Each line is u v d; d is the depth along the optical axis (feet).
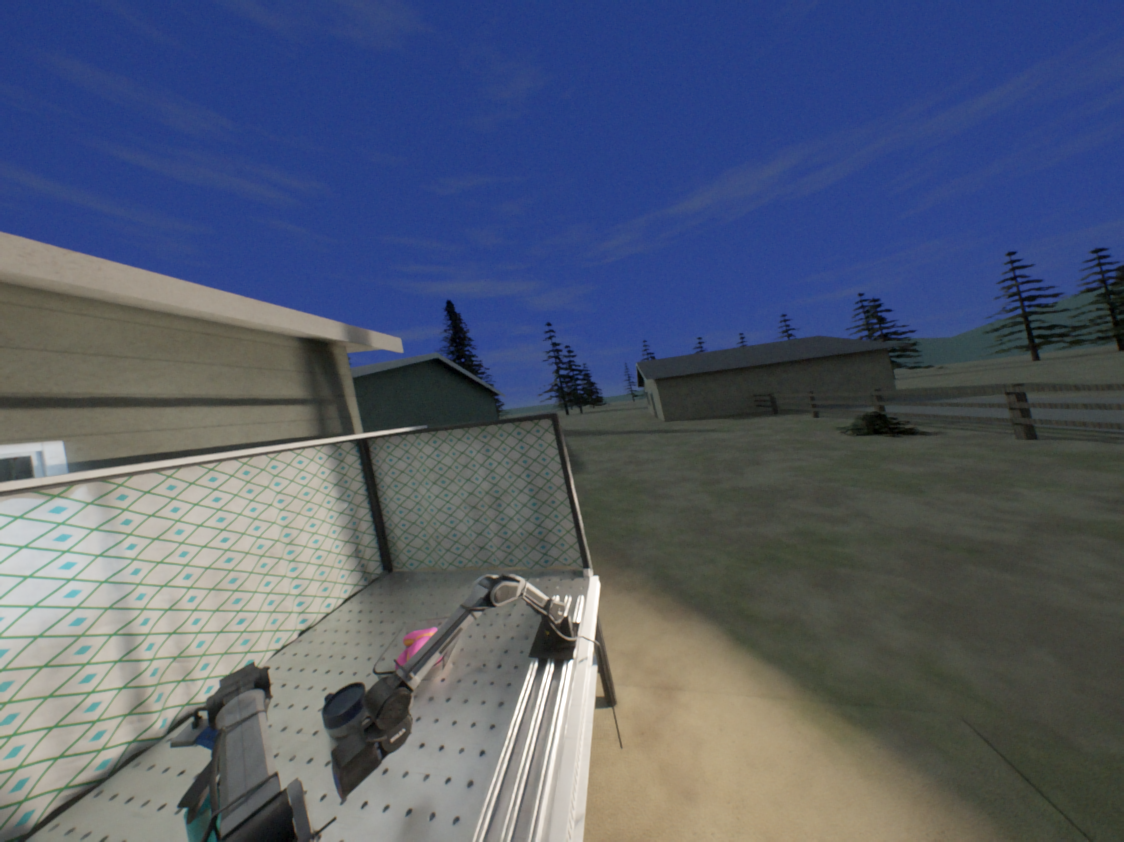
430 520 4.743
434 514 4.705
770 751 3.314
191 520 2.919
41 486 2.151
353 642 3.314
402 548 4.823
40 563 2.162
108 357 2.744
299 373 4.348
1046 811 2.646
